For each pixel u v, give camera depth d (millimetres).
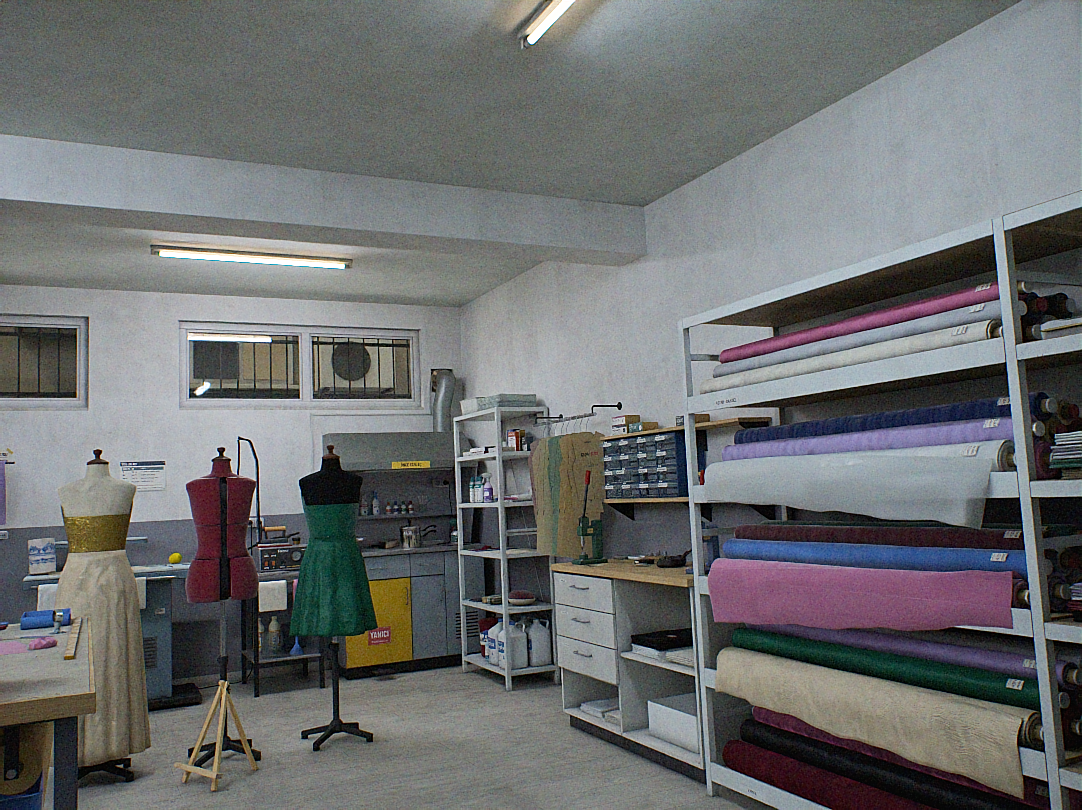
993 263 3121
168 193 4129
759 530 3762
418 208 4657
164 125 3852
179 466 6742
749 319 3982
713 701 3953
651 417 5200
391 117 3877
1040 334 2707
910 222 3574
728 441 4577
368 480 7335
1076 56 2978
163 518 6654
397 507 7343
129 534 6544
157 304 6803
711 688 3844
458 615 6953
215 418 6892
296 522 7067
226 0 2921
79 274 6198
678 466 4650
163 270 6195
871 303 3749
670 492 5028
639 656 4390
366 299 7385
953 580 2787
